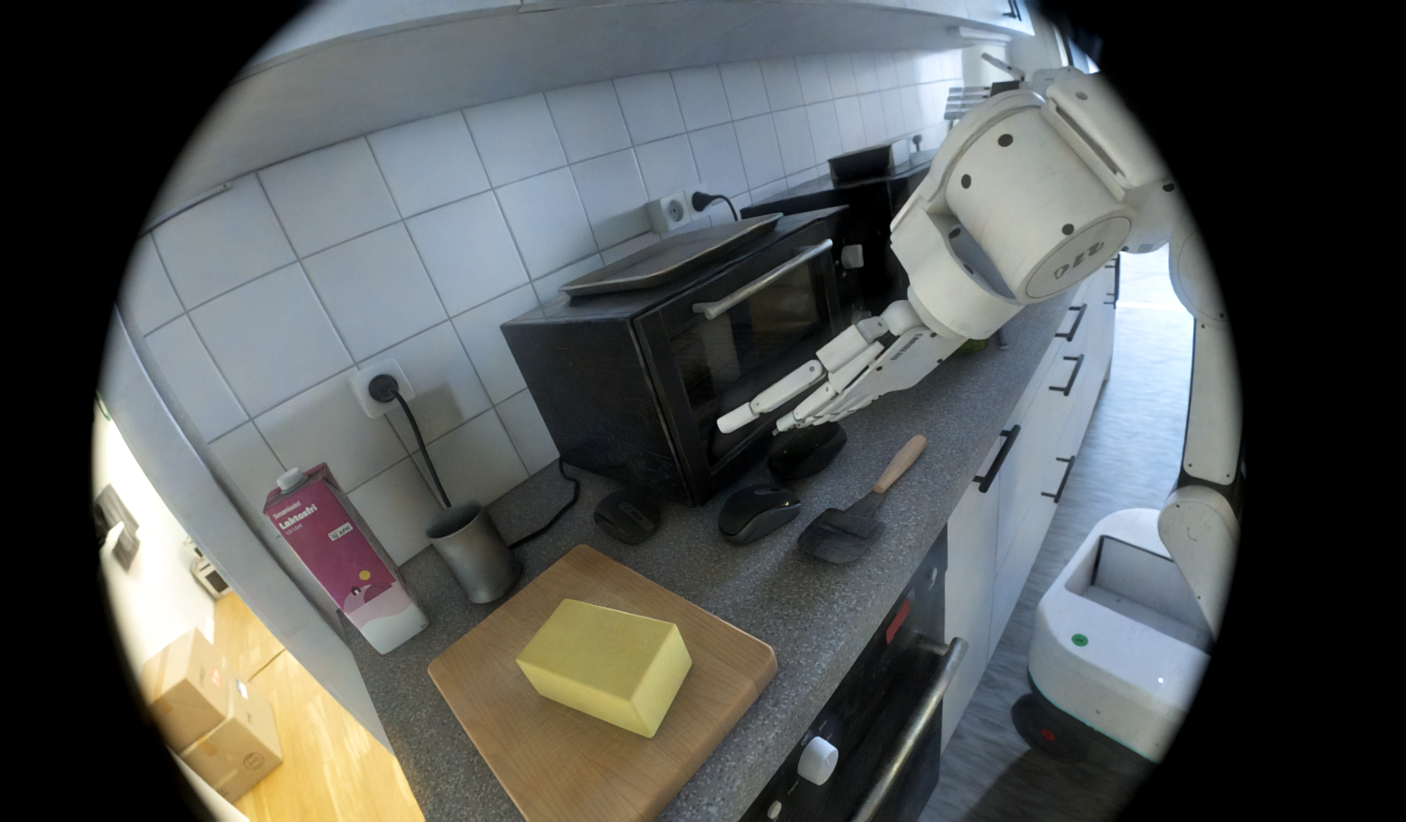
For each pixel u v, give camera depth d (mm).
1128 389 1955
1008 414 651
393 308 680
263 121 405
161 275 486
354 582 536
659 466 609
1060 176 219
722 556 547
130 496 2500
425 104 594
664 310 507
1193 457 655
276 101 378
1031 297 268
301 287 598
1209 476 639
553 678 387
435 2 364
